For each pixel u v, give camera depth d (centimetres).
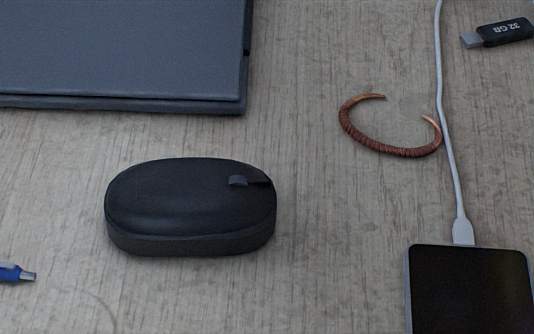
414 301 50.3
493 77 64.1
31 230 54.3
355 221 55.1
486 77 64.1
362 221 55.2
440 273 51.6
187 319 50.3
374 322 50.3
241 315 50.5
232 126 60.5
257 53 65.5
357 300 51.3
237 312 50.6
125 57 61.8
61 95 60.3
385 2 69.8
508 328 49.2
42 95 60.3
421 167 58.2
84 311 50.5
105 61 61.5
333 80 63.7
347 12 68.9
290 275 52.4
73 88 59.6
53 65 61.1
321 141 59.7
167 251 52.3
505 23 66.9
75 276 52.1
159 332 49.7
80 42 62.8
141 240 51.5
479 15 68.9
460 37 66.3
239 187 52.3
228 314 50.5
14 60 61.4
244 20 64.9
